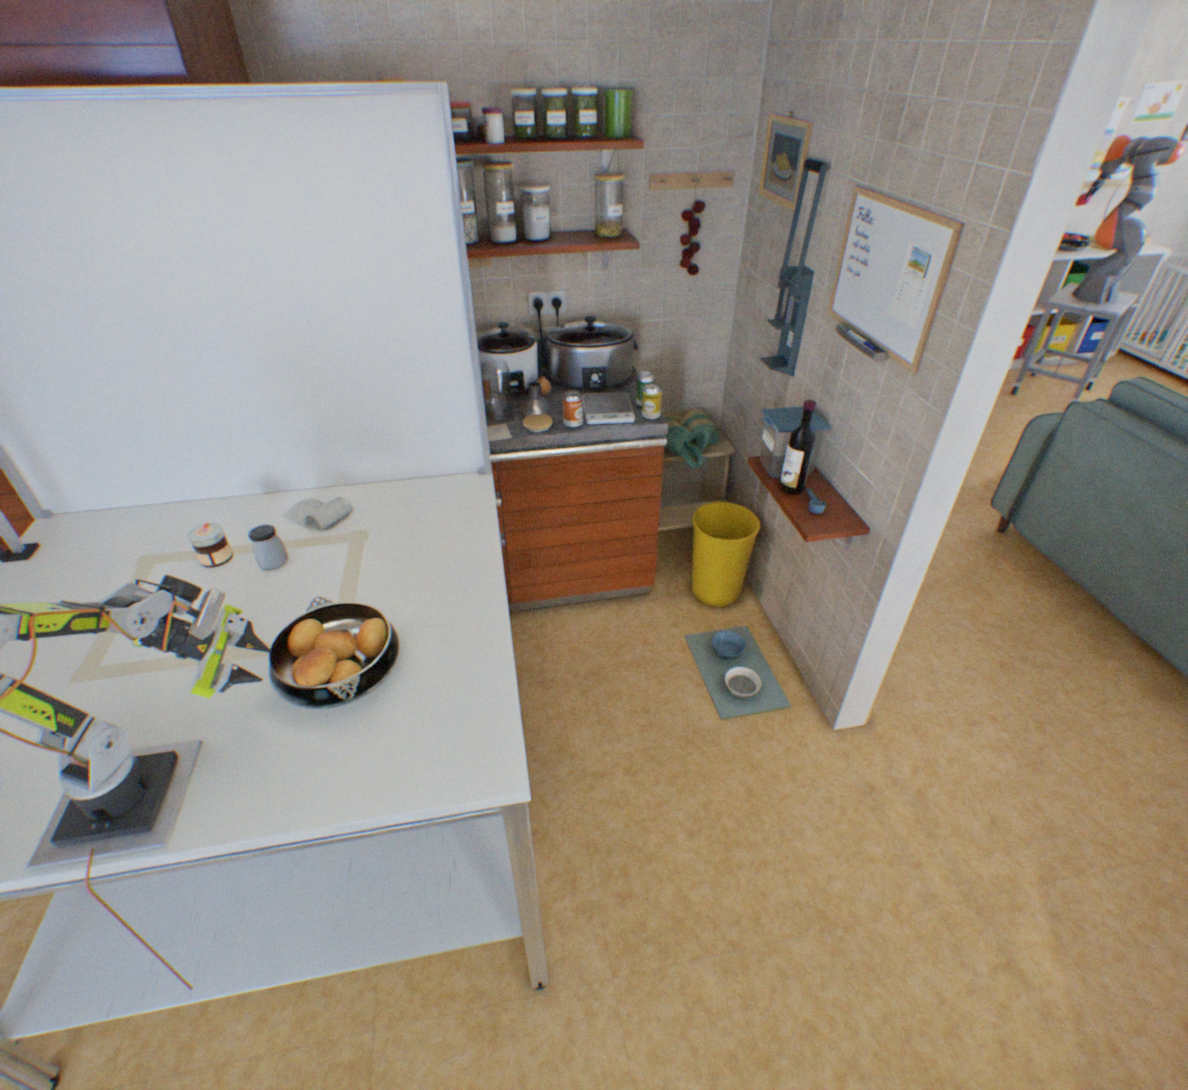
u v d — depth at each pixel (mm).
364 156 1395
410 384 1715
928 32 1453
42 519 1729
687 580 2911
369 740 1182
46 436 1622
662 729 2285
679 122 2251
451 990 1660
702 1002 1639
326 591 1501
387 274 1544
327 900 1610
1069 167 1238
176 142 1322
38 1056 1554
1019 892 1848
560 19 2021
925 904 1823
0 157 1284
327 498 1804
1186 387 4485
